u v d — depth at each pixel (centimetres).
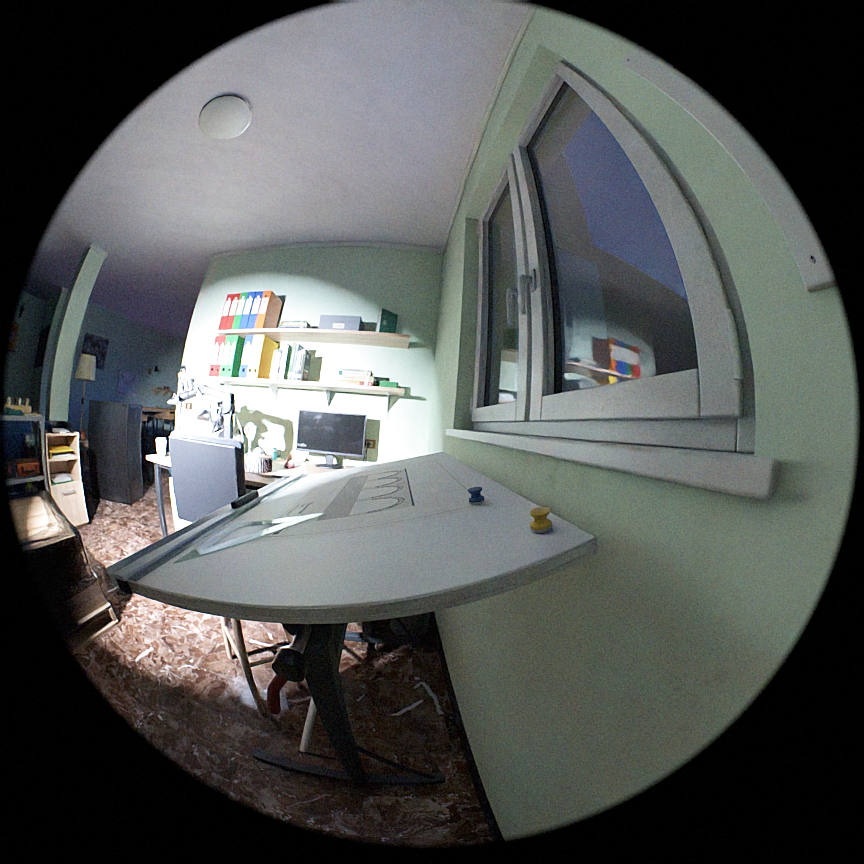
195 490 83.8
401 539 33.3
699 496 15.2
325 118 74.3
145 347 348.7
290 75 34.0
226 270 198.6
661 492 20.2
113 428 135.6
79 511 64.6
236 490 88.0
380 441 218.1
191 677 38.2
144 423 368.7
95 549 61.0
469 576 22.1
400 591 21.3
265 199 137.0
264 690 52.4
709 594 10.4
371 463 217.0
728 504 11.7
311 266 211.3
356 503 53.8
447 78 51.4
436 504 45.6
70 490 58.3
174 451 80.5
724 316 15.4
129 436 152.4
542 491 45.5
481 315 120.9
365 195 152.3
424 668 87.2
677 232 19.3
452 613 91.4
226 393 128.3
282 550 32.1
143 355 346.8
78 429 168.8
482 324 120.8
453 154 110.7
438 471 73.8
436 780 24.2
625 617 19.6
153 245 133.5
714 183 7.0
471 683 56.0
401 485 64.5
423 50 32.0
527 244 69.5
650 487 21.9
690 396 22.3
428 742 44.1
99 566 52.7
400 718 55.8
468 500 44.6
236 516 50.7
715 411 18.3
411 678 80.0
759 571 6.1
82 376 101.1
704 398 20.0
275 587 22.1
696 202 14.5
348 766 21.3
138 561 19.5
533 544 25.2
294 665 14.9
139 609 52.5
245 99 38.3
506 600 50.8
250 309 177.4
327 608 19.2
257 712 39.5
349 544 33.3
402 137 97.3
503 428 91.7
